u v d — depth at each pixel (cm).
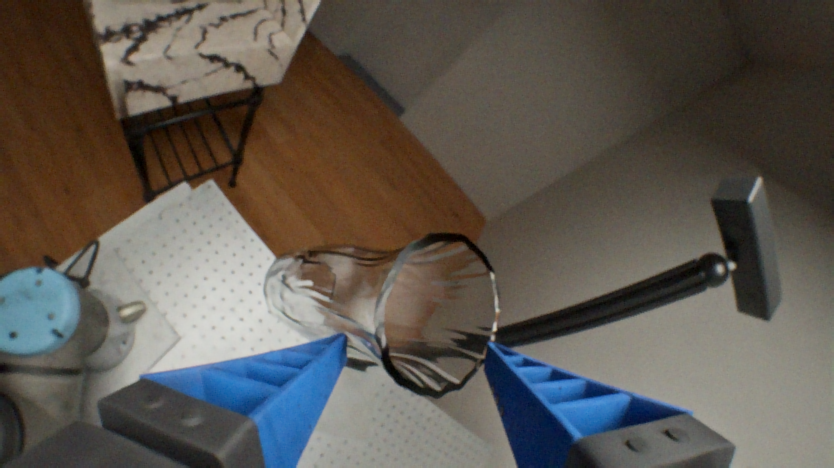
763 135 63.3
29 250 61.5
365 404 53.1
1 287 12.5
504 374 9.0
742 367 35.4
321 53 226.5
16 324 12.6
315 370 8.0
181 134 124.4
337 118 204.1
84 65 92.6
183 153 122.4
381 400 55.5
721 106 94.6
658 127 137.5
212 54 56.1
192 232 45.7
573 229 142.1
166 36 46.7
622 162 147.8
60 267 27.6
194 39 51.7
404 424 55.8
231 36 59.5
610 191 137.6
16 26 68.6
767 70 76.9
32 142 69.6
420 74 234.4
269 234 139.9
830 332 24.4
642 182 117.2
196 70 56.7
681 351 50.8
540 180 221.5
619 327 74.3
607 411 5.5
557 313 24.9
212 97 144.2
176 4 51.0
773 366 30.2
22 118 67.6
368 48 238.8
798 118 52.3
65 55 85.8
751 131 69.6
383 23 217.3
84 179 83.9
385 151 220.9
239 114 153.0
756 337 36.4
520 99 192.3
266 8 72.8
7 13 65.5
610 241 109.3
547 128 194.7
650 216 96.9
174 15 49.7
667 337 57.1
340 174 184.8
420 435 56.6
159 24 46.1
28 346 12.8
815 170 40.8
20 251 59.0
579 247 125.8
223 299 46.0
